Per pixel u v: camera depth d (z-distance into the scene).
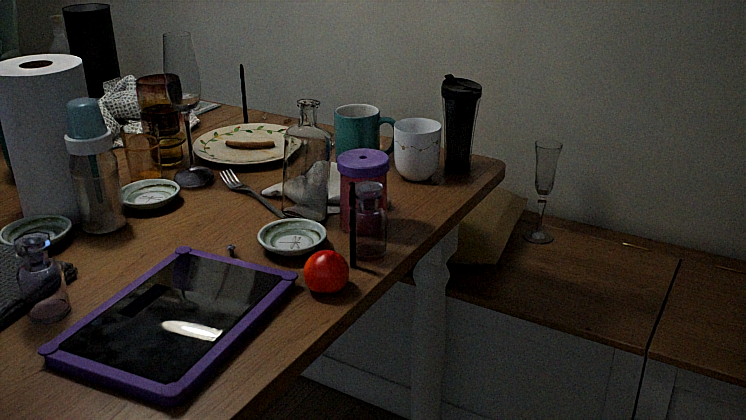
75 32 1.531
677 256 1.579
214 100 2.220
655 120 1.548
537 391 1.480
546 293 1.445
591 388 1.407
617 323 1.350
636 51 1.514
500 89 1.709
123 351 0.752
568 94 1.627
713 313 1.378
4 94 0.961
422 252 1.009
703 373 1.238
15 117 0.972
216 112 1.528
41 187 1.016
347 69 1.917
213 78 2.186
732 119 1.467
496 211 1.567
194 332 0.783
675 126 1.531
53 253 0.975
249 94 2.135
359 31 1.851
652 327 1.338
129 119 1.395
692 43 1.451
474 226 1.501
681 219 1.602
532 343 1.440
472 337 1.515
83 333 0.781
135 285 0.871
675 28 1.457
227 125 1.452
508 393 1.522
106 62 1.576
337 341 1.740
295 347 0.784
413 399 1.447
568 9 1.554
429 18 1.734
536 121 1.693
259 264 0.947
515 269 1.531
